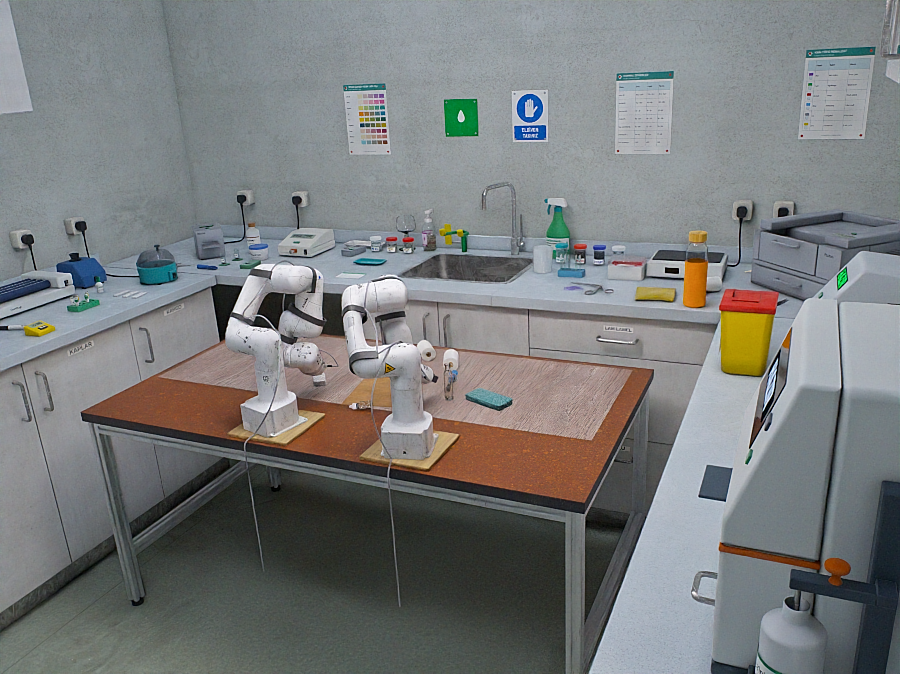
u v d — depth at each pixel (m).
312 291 2.260
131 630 2.535
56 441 2.620
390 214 3.550
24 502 2.531
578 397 2.322
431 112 3.308
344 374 2.590
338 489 3.311
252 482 3.405
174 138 3.825
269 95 3.600
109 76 3.441
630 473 2.782
